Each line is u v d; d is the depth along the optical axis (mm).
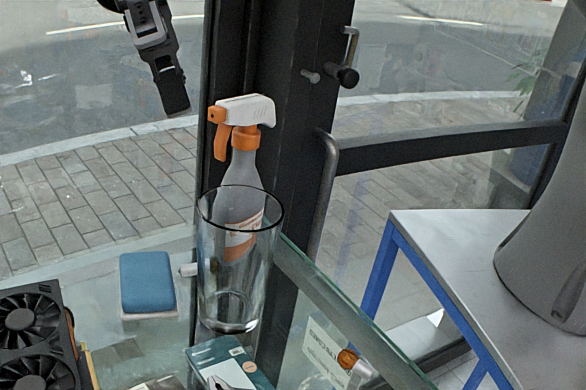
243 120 566
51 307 586
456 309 745
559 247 671
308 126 850
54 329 563
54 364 539
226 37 763
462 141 1074
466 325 727
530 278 719
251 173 628
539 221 702
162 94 415
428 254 799
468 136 1072
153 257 670
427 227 852
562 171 650
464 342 1913
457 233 850
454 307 749
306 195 964
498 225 886
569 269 669
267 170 892
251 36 761
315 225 950
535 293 715
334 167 860
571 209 639
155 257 671
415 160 1043
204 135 900
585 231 632
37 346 543
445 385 1874
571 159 634
